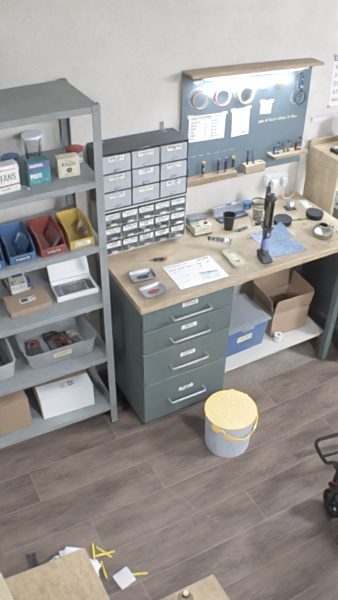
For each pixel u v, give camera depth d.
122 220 2.680
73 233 2.422
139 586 2.285
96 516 2.562
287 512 2.593
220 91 2.674
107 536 2.479
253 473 2.777
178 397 2.916
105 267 2.419
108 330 2.631
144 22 2.317
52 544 2.433
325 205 3.177
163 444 2.919
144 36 2.353
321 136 3.184
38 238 2.385
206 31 2.477
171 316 2.539
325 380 3.308
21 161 2.317
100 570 2.340
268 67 2.622
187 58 2.511
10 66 2.154
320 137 3.185
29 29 2.106
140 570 2.347
